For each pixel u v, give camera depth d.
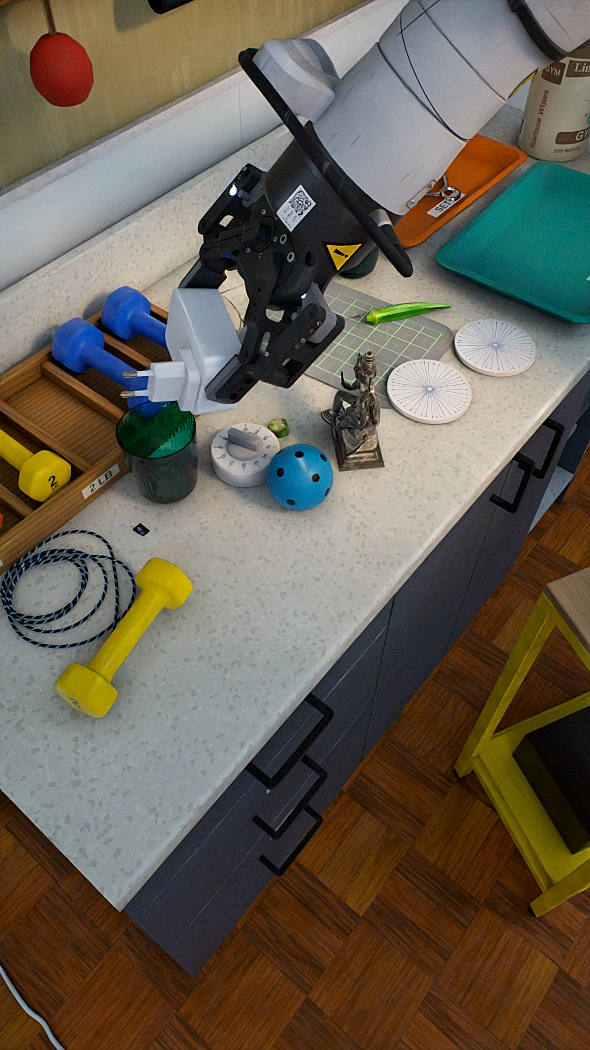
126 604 0.737
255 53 0.406
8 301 0.863
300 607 0.735
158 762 0.645
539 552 1.784
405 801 1.444
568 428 1.259
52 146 0.854
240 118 1.051
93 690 0.634
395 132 0.384
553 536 1.811
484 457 0.850
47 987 1.265
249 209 0.504
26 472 0.766
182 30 0.910
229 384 0.483
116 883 0.589
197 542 0.781
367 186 0.402
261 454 0.819
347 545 0.778
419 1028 1.230
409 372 0.916
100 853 0.602
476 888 1.353
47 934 1.311
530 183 1.152
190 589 0.715
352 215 0.414
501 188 1.180
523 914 1.328
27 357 0.928
